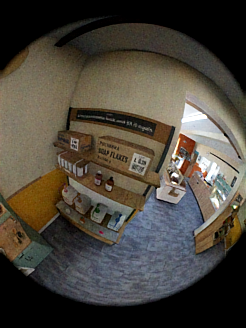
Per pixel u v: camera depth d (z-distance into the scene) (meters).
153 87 0.536
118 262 0.678
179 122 0.578
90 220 1.095
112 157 0.662
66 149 0.805
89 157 0.757
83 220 0.958
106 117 0.779
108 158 0.677
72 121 0.972
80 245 0.888
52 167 1.027
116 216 1.052
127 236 1.292
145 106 0.648
